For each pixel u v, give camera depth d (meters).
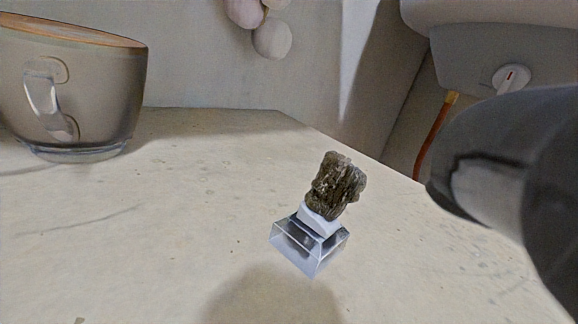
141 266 0.102
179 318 0.088
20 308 0.079
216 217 0.140
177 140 0.218
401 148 0.825
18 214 0.110
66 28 0.146
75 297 0.086
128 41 0.163
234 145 0.239
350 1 0.426
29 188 0.126
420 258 0.152
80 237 0.108
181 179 0.166
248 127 0.298
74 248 0.102
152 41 0.258
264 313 0.097
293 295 0.108
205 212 0.142
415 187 0.256
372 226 0.171
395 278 0.132
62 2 0.203
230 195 0.163
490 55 0.322
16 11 0.189
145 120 0.240
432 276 0.140
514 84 0.311
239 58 0.334
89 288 0.090
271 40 0.279
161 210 0.135
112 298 0.089
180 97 0.305
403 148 0.820
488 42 0.316
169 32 0.265
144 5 0.240
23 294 0.083
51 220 0.112
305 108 0.479
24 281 0.087
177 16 0.263
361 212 0.184
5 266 0.089
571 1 0.223
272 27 0.275
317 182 0.115
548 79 0.295
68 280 0.090
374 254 0.145
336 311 0.106
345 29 0.450
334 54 0.462
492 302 0.133
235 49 0.324
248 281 0.108
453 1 0.299
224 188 0.169
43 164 0.145
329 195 0.116
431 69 0.729
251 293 0.104
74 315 0.081
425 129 0.764
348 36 0.465
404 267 0.141
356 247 0.147
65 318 0.080
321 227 0.117
